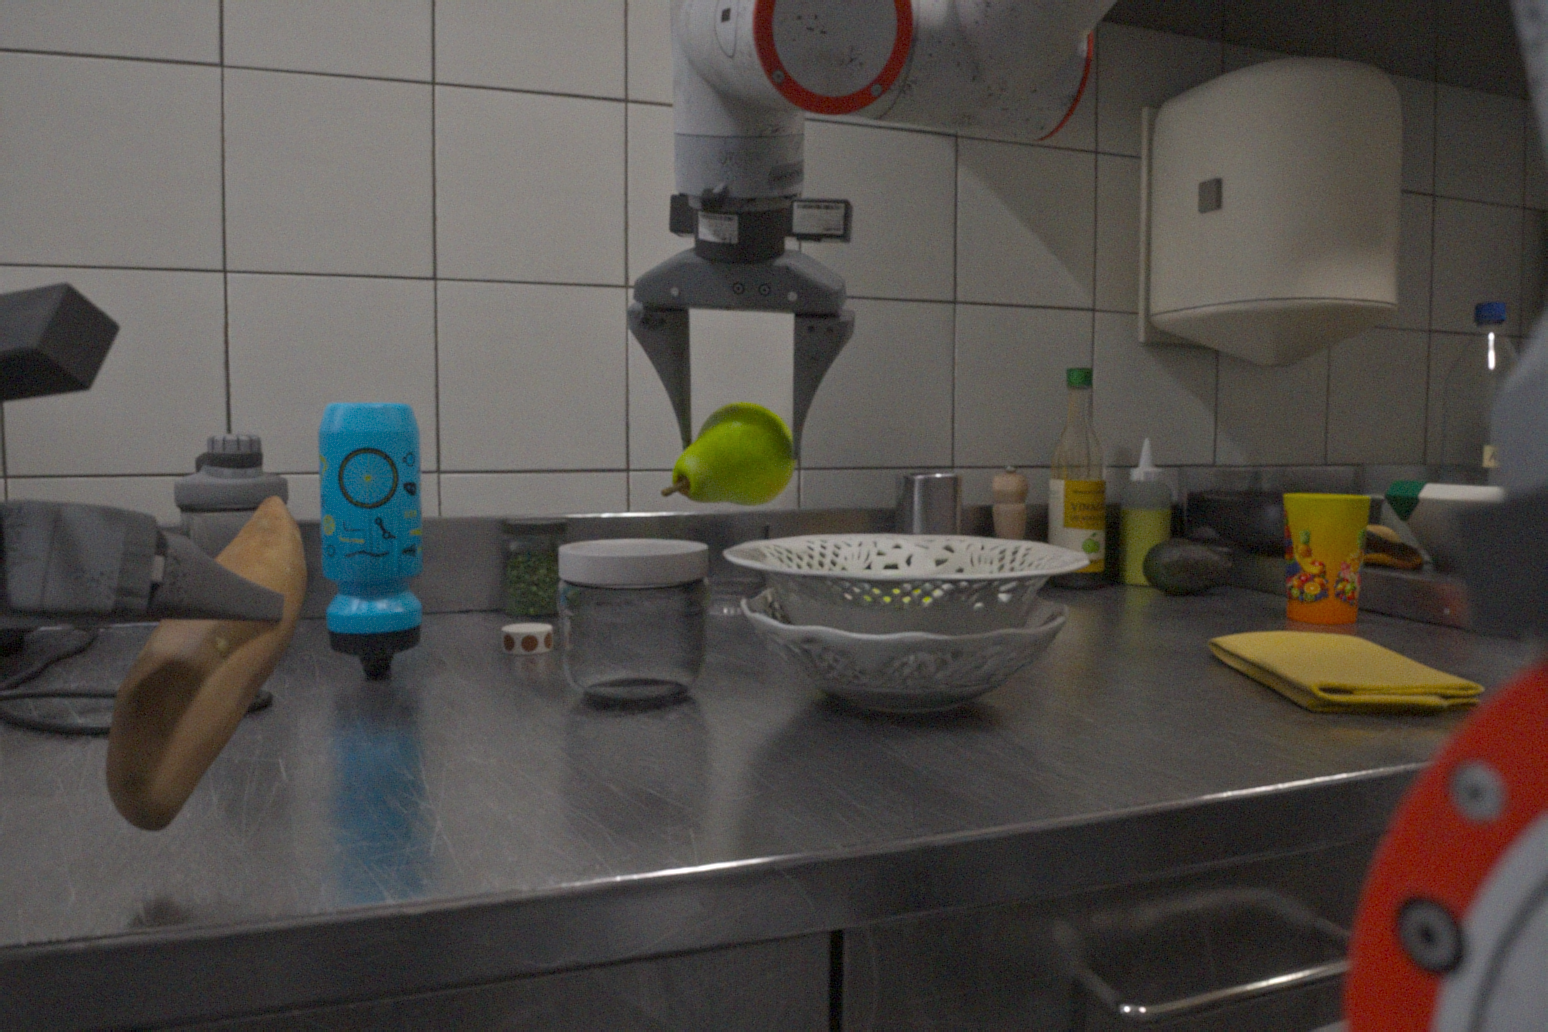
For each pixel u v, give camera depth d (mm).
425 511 1067
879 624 644
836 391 1201
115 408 968
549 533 1028
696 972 454
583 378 1108
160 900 398
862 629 650
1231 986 501
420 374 1055
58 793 515
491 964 413
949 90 510
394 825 482
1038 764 577
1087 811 504
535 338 1089
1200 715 676
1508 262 1538
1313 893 568
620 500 1131
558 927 420
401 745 607
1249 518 1186
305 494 1028
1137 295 1324
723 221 613
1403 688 677
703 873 439
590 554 677
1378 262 1126
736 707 699
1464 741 101
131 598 356
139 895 402
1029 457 1290
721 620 1027
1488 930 98
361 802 512
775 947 465
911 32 481
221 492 819
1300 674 708
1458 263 1503
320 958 391
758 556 738
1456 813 102
